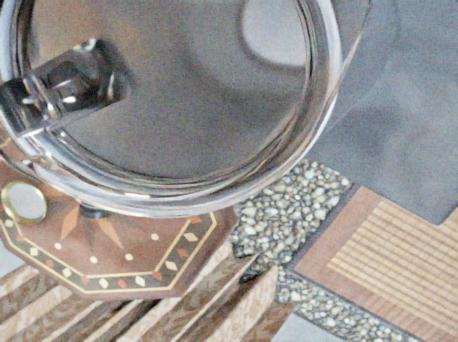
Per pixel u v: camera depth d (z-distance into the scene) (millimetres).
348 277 1394
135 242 871
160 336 1116
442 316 1340
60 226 913
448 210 349
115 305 1243
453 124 332
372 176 360
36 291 1137
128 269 893
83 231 900
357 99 201
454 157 338
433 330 1360
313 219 1392
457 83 323
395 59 332
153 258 870
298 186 1373
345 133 357
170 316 1174
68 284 950
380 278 1366
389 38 225
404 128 343
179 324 1148
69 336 1086
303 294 1467
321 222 1380
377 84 340
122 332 1146
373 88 342
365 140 354
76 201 885
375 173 358
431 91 330
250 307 1279
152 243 861
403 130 344
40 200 892
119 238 879
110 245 890
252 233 1457
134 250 877
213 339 1112
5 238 968
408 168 350
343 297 1417
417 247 1309
